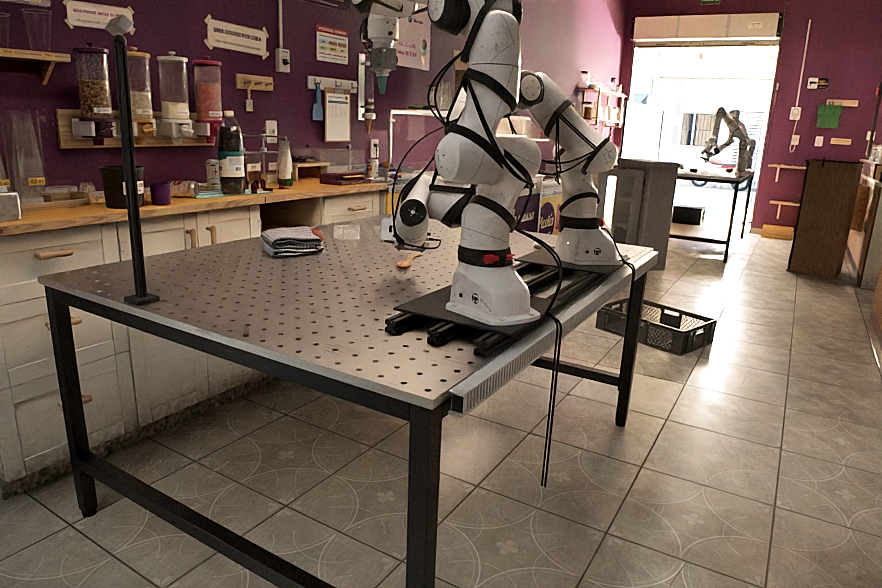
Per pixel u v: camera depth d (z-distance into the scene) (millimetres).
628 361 2475
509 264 1332
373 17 1644
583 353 3388
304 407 2621
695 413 2701
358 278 1739
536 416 2624
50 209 1988
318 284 1659
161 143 2637
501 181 1303
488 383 1103
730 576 1689
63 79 2251
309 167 3411
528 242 2390
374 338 1261
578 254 1880
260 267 1824
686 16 7619
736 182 5770
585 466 2243
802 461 2313
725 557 1765
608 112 7786
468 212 1317
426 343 1244
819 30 7089
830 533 1881
